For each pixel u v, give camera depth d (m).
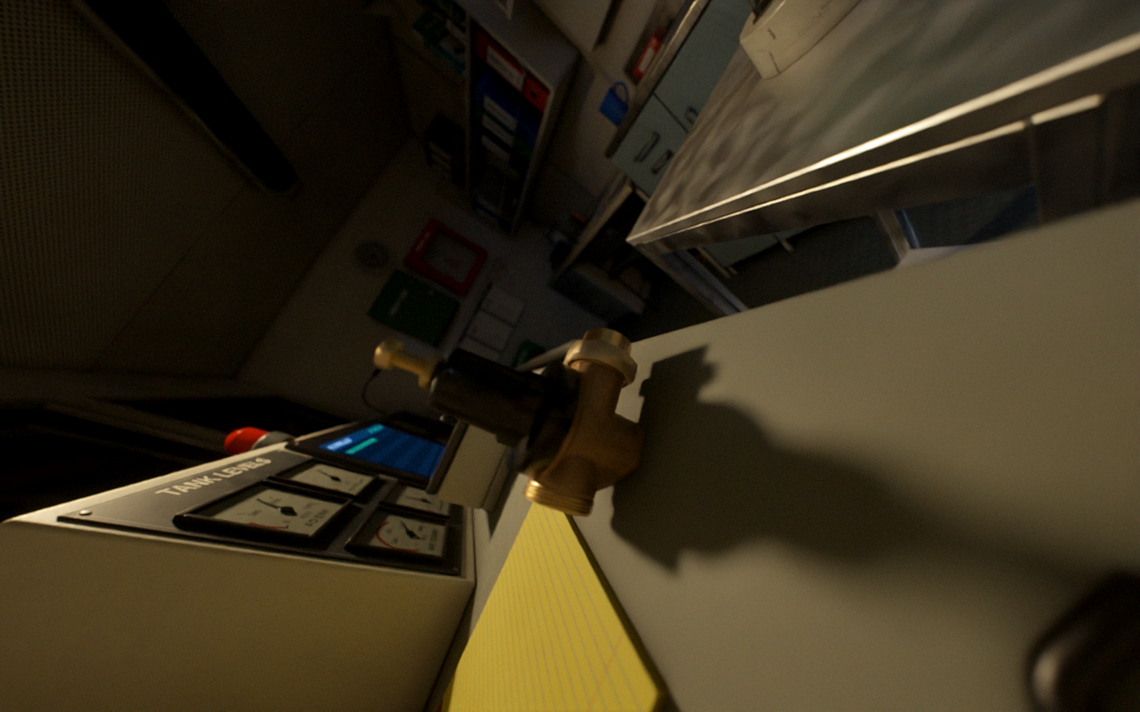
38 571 0.193
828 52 0.189
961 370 0.073
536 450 0.135
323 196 1.361
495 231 2.026
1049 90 0.083
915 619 0.062
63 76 0.545
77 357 0.767
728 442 0.129
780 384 0.119
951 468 0.067
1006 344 0.067
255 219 1.090
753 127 0.240
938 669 0.056
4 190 0.542
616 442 0.170
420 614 0.316
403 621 0.308
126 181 0.703
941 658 0.056
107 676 0.206
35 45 0.501
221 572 0.241
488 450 0.431
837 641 0.071
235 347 1.282
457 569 0.356
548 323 2.204
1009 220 0.589
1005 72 0.091
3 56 0.478
